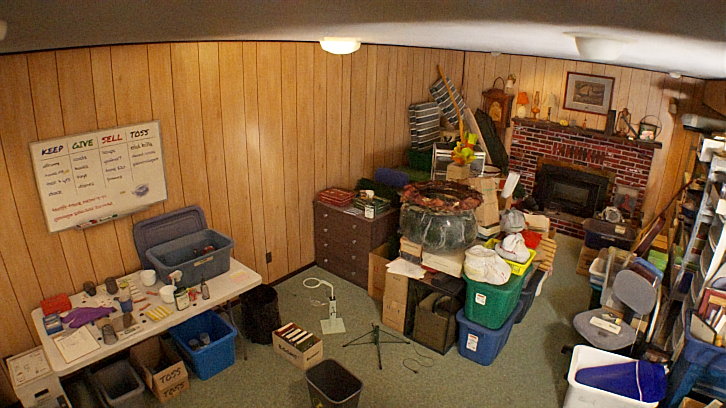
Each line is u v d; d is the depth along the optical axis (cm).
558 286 414.1
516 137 582.7
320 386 260.2
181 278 259.2
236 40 306.2
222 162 326.0
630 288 275.1
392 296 338.1
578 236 525.6
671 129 448.0
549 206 569.4
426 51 526.4
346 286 411.3
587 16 55.5
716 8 30.9
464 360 310.1
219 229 338.6
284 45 345.9
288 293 394.8
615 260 338.8
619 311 305.3
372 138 478.7
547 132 550.5
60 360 185.2
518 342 329.6
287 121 370.8
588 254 424.8
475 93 618.3
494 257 281.2
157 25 104.9
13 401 217.4
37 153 210.5
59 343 197.2
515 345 326.0
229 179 335.4
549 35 107.9
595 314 291.4
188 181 304.9
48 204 222.1
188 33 166.2
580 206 538.3
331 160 431.4
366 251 387.0
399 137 523.3
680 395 204.2
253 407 257.5
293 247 416.6
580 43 87.8
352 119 442.3
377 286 384.1
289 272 420.4
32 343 225.0
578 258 473.9
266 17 94.6
